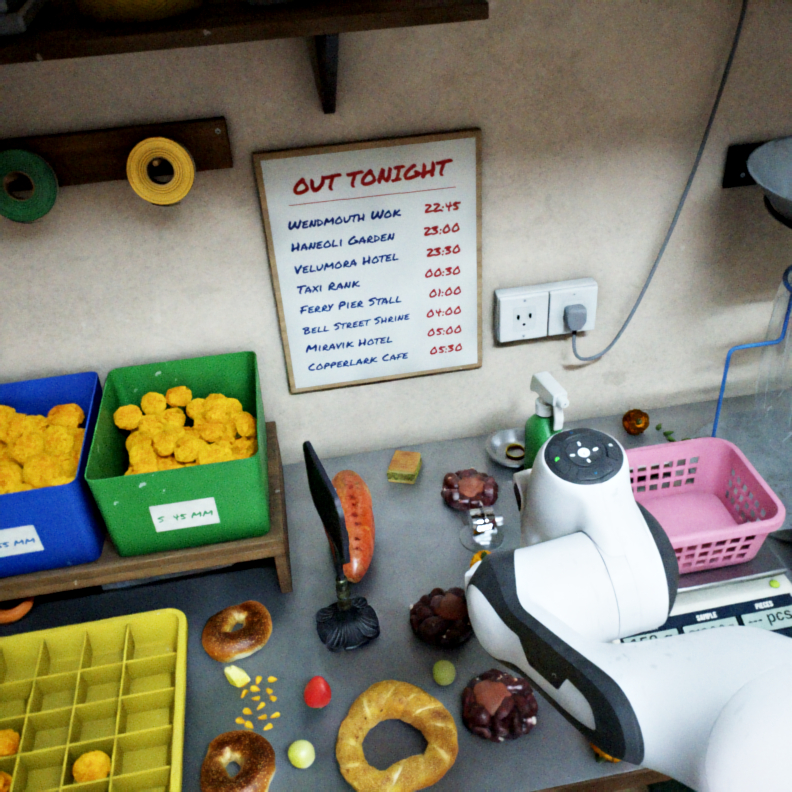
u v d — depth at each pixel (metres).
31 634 1.209
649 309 1.517
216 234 1.297
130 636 1.218
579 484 0.721
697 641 0.542
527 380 1.557
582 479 0.721
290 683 1.174
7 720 1.104
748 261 1.497
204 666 1.204
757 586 1.159
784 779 0.431
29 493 1.140
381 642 1.223
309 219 1.295
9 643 1.204
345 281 1.364
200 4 0.983
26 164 1.145
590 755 1.064
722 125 1.344
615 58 1.254
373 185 1.283
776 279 1.529
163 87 1.166
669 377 1.613
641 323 1.531
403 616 1.260
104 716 1.134
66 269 1.286
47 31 0.930
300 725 1.120
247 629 1.218
